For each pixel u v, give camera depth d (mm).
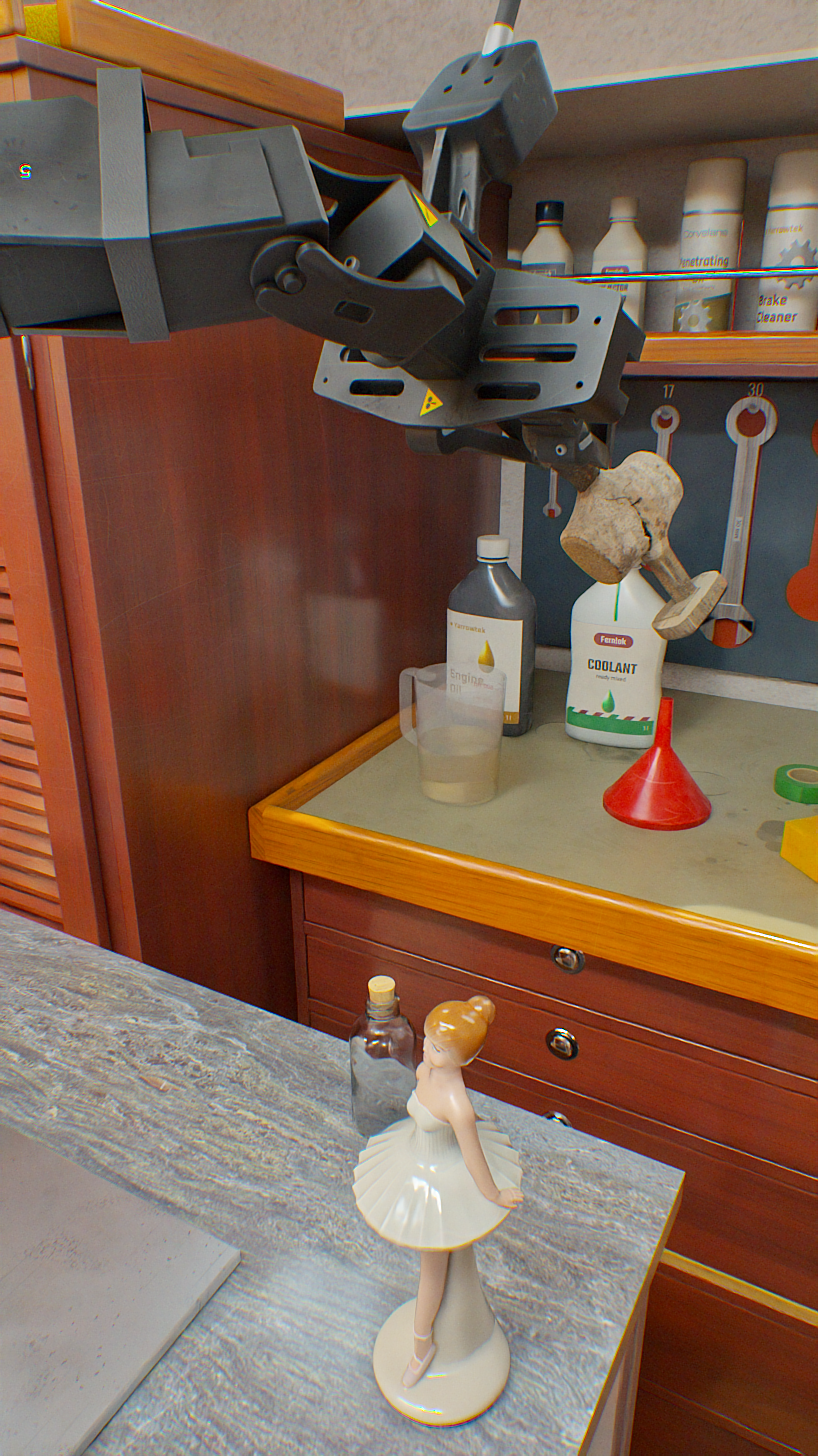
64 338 690
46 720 812
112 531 761
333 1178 559
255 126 817
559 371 373
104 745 811
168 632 838
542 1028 943
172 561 826
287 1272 503
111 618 777
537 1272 501
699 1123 891
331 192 352
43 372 707
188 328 332
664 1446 1054
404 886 917
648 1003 875
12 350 695
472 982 966
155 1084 630
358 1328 474
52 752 822
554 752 1162
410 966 999
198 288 318
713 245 1059
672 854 932
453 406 402
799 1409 946
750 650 1286
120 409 747
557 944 855
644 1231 524
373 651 1155
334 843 942
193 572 852
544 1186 552
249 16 946
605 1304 485
